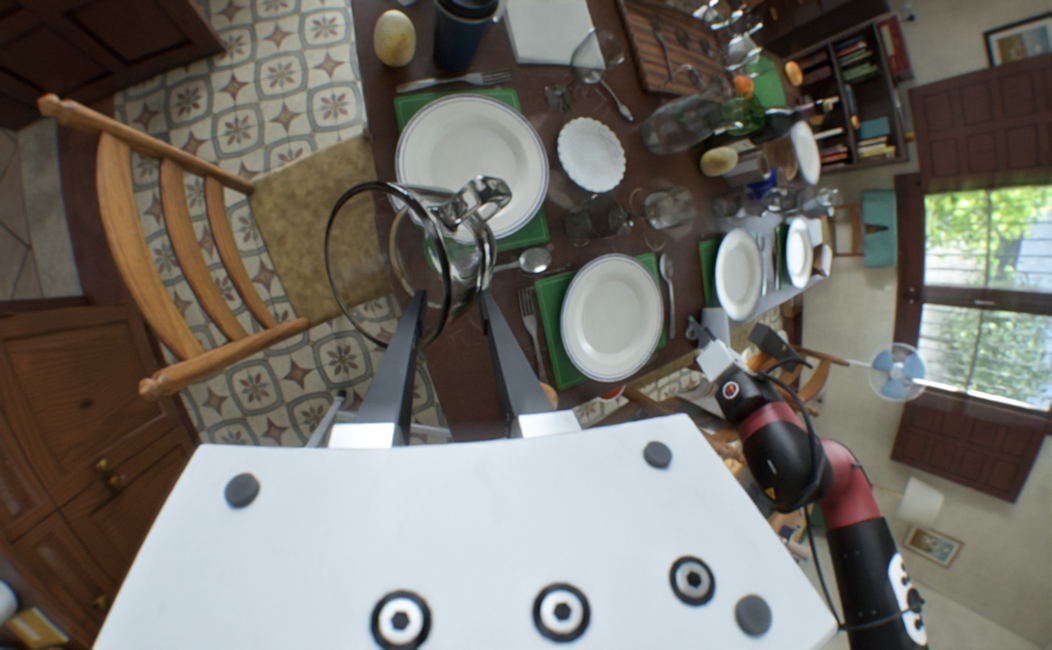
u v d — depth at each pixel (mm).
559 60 483
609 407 1606
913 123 1062
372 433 66
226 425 897
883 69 1106
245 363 916
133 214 232
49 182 445
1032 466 705
